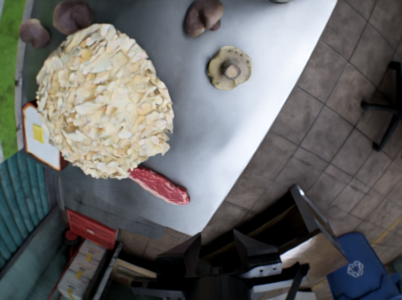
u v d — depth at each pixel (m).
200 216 0.355
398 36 0.674
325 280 1.901
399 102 0.780
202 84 0.245
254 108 0.254
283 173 1.173
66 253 1.697
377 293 0.809
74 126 0.179
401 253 1.691
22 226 0.929
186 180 0.318
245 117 0.261
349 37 0.754
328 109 0.956
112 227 1.536
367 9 0.653
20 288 0.964
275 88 0.239
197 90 0.249
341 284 1.109
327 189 1.210
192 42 0.220
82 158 0.201
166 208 0.352
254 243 0.165
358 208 1.283
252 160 1.147
